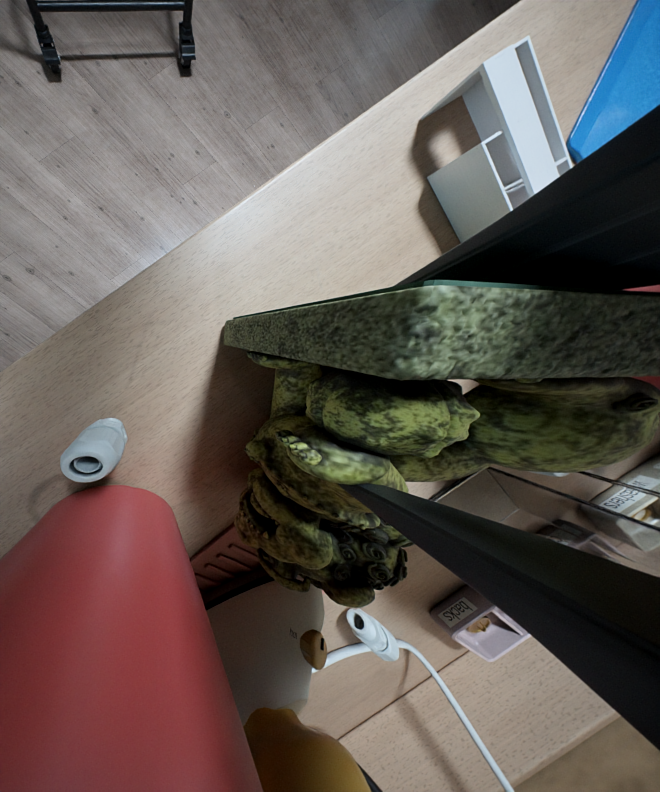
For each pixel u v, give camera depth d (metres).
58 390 0.105
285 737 0.085
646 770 0.142
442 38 0.868
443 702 0.190
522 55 0.086
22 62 0.718
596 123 0.111
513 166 0.106
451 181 0.102
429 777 0.170
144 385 0.110
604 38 0.105
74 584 0.061
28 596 0.058
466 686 0.190
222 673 0.059
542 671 0.177
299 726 0.090
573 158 0.115
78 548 0.073
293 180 0.099
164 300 0.103
